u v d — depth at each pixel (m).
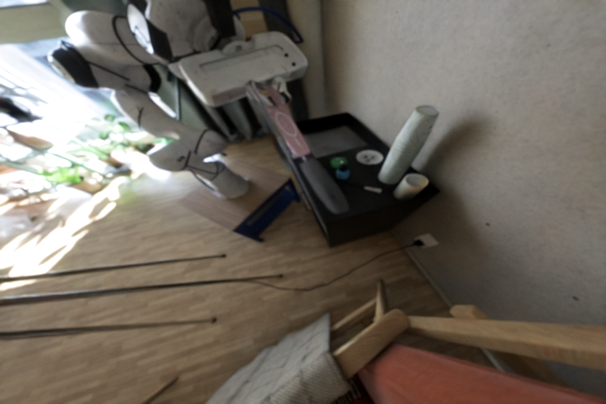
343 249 1.004
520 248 0.415
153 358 0.754
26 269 1.047
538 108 0.293
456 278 0.683
